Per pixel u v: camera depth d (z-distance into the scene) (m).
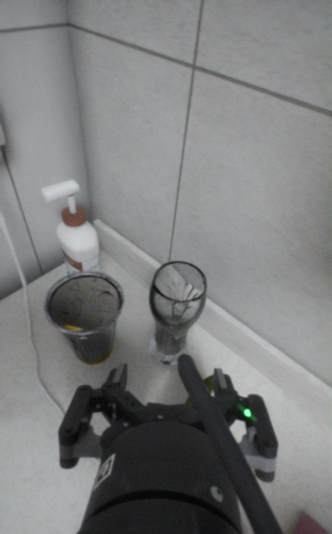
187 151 0.356
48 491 0.353
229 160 0.324
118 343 0.484
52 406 0.415
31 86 0.387
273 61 0.247
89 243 0.450
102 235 0.584
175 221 0.436
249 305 0.423
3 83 0.363
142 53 0.327
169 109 0.342
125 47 0.338
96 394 0.243
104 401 0.243
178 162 0.374
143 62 0.332
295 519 0.353
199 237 0.420
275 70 0.250
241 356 0.479
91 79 0.401
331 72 0.226
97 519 0.118
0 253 0.493
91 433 0.203
